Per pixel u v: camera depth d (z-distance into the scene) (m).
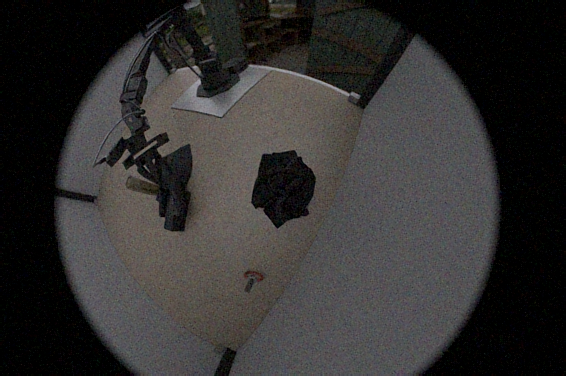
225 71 0.339
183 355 0.178
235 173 0.368
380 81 0.231
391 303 0.060
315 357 0.078
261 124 0.385
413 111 0.097
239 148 0.377
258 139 0.379
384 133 0.187
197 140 0.384
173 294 0.327
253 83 0.401
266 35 1.105
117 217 0.358
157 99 0.433
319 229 0.350
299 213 0.333
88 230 0.204
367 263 0.118
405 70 0.095
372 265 0.109
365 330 0.063
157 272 0.335
